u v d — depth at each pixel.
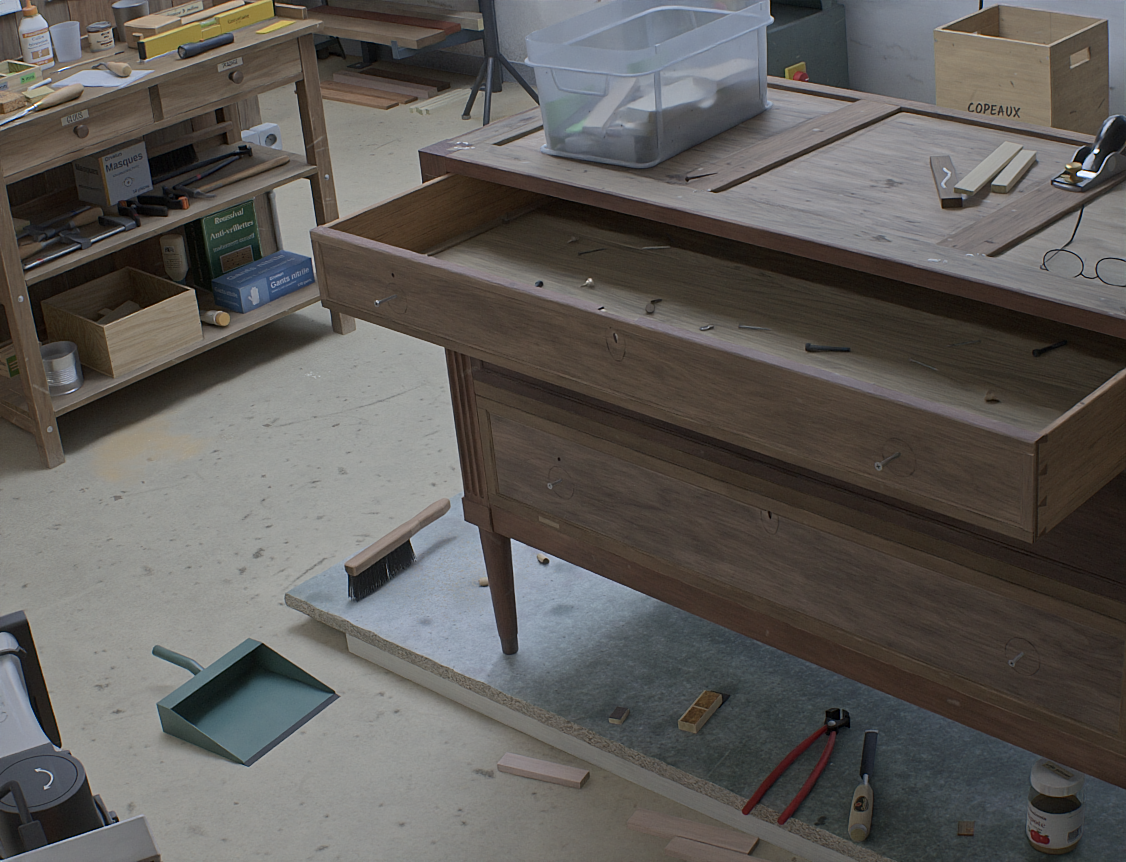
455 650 3.226
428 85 6.698
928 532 2.364
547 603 3.336
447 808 2.936
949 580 2.374
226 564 3.719
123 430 4.343
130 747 3.164
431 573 3.472
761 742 2.896
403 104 6.579
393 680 3.285
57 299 4.463
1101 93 4.800
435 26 6.468
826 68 5.292
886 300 2.451
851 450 2.046
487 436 2.969
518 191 2.894
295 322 4.835
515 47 6.625
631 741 2.935
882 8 5.406
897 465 2.004
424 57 6.993
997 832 2.627
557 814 2.896
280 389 4.463
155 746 3.161
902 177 2.532
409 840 2.870
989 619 2.347
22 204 4.412
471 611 3.337
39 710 1.288
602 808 2.898
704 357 2.158
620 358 2.266
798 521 2.534
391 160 5.998
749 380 2.119
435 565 3.497
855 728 2.901
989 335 2.321
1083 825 2.614
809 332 2.386
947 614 2.398
